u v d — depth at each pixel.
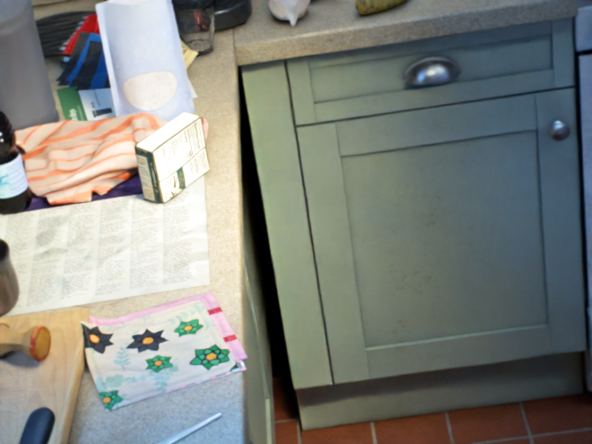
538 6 2.544
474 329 2.928
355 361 2.945
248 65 2.619
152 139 2.096
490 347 2.941
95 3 2.802
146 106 2.310
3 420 1.700
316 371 2.953
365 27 2.551
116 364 1.793
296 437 3.090
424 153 2.730
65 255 2.033
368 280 2.861
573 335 2.934
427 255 2.839
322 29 2.560
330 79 2.648
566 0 2.541
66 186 2.175
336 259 2.825
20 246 2.070
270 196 2.752
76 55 2.570
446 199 2.780
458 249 2.835
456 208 2.790
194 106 2.373
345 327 2.903
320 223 2.785
